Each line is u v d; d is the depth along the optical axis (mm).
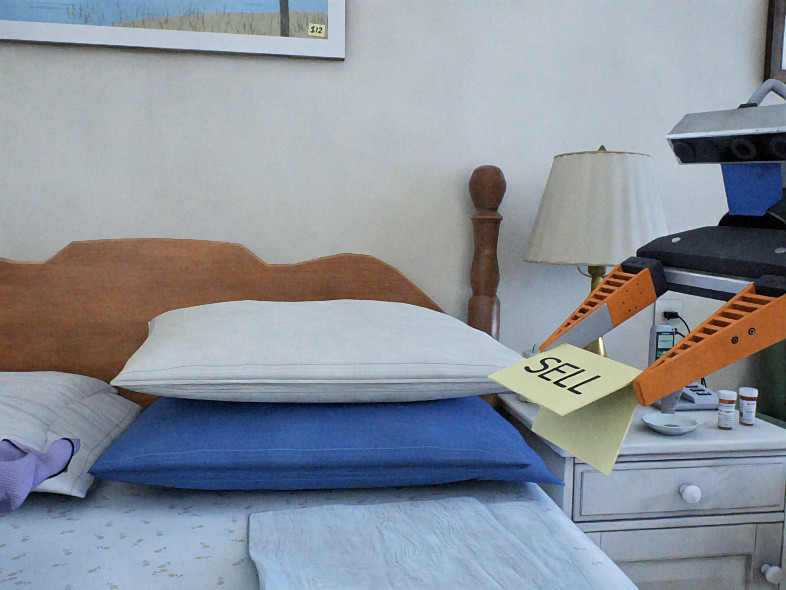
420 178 1491
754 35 1577
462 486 1026
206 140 1415
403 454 940
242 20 1379
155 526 867
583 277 1571
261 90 1422
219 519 895
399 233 1496
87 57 1365
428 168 1491
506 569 759
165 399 1028
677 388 351
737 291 402
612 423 362
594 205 1259
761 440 1217
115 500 948
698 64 1563
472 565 767
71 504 928
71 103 1368
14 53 1344
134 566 764
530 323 1562
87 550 803
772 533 1253
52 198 1380
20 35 1319
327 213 1467
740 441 1210
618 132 1550
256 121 1426
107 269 1340
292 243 1462
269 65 1419
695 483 1213
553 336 417
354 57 1444
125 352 1360
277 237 1456
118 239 1338
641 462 1199
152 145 1400
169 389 871
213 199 1428
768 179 406
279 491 993
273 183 1444
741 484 1227
